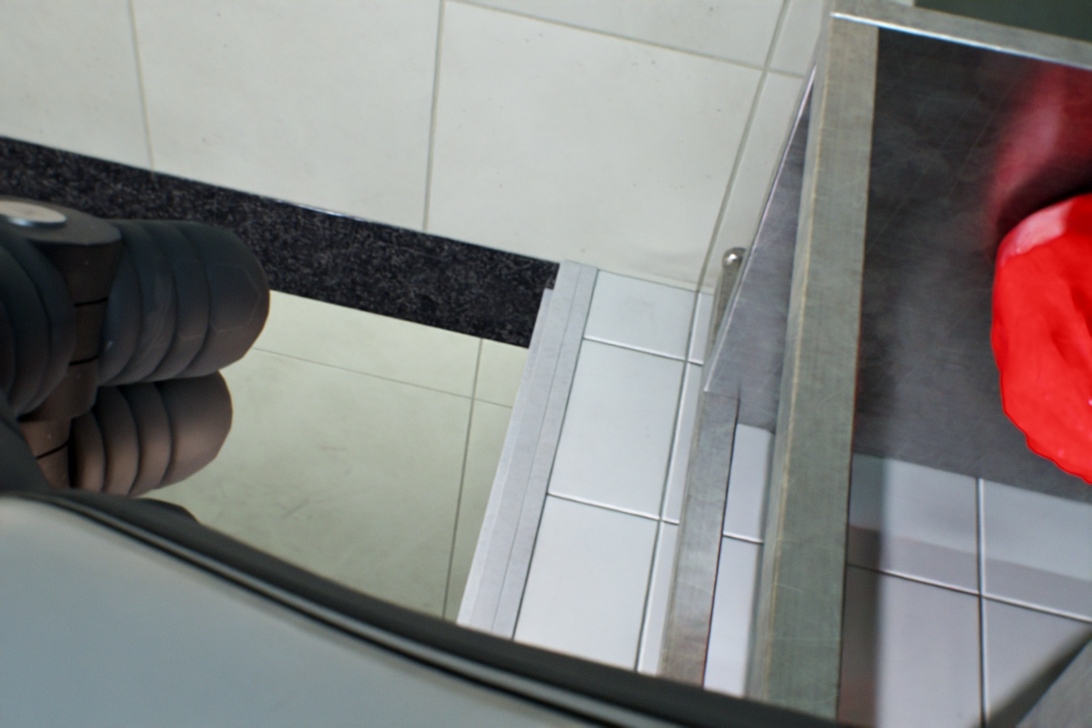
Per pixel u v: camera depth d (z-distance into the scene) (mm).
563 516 1294
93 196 1566
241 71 1390
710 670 1214
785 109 1300
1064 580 1319
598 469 1333
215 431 184
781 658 660
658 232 1445
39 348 124
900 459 1331
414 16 1301
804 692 650
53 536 59
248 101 1418
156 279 143
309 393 1762
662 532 1297
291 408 1793
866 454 1385
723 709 53
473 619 1213
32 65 1438
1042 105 1011
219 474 1939
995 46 984
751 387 1295
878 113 1041
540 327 1499
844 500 722
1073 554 1340
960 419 1274
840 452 742
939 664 1246
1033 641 1274
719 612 1251
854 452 1385
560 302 1460
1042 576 1319
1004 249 1061
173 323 145
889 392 1265
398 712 51
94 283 135
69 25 1390
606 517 1300
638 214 1431
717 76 1286
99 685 52
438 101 1371
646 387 1404
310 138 1439
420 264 1548
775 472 757
